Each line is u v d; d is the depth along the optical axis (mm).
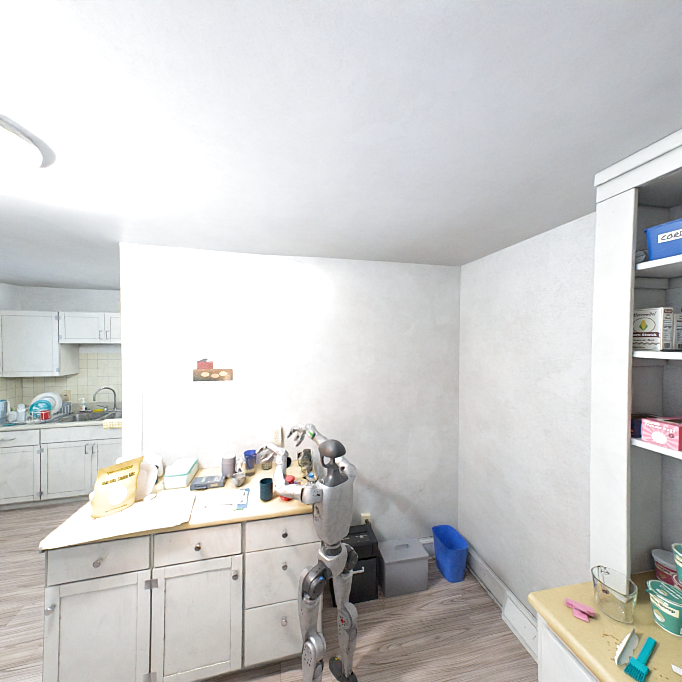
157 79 707
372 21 577
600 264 1108
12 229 1742
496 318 2082
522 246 1864
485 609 2025
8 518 3065
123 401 1955
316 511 1442
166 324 2018
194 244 1943
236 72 686
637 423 1040
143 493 1706
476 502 2305
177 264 2025
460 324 2494
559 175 1121
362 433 2339
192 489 1789
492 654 1748
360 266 2304
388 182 1149
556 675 995
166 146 944
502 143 930
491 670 1667
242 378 2132
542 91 743
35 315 3380
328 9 558
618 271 1051
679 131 892
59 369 3439
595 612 1008
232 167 1054
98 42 625
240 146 940
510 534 1972
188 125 852
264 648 1594
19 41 626
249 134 885
